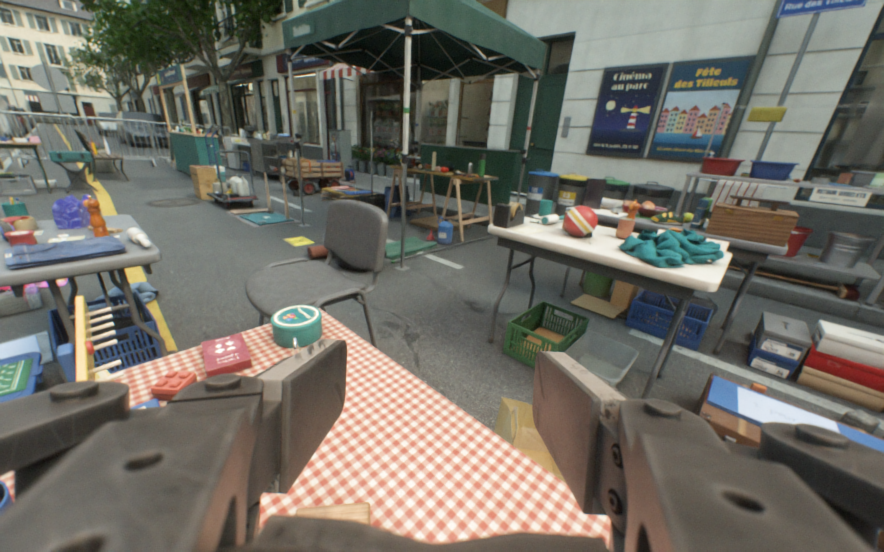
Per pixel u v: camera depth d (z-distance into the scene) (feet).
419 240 12.959
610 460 0.187
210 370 1.741
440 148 16.127
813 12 12.480
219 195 16.211
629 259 4.483
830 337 5.661
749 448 0.178
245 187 16.640
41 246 4.296
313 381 0.244
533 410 0.322
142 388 1.671
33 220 5.051
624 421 0.165
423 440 1.489
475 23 9.238
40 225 5.283
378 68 14.549
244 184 16.565
